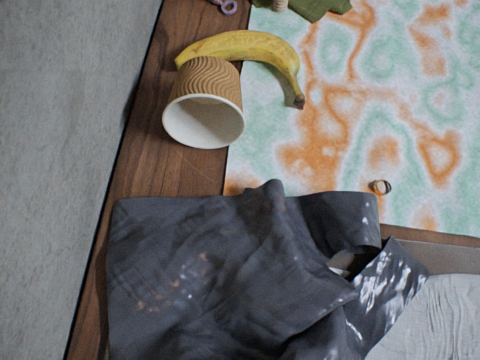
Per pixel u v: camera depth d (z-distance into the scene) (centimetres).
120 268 42.5
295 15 60.4
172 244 42.8
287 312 37.8
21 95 27.7
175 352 37.9
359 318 42.3
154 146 51.0
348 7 61.1
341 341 36.6
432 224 48.3
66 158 36.7
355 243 42.5
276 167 50.3
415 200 49.4
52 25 30.4
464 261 46.0
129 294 41.8
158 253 42.5
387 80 55.9
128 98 52.9
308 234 46.1
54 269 37.1
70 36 33.8
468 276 45.2
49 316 37.1
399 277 43.7
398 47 58.8
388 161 51.1
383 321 42.0
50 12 29.8
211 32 58.8
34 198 31.7
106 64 43.2
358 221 43.4
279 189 44.5
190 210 46.3
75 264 42.2
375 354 41.5
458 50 59.3
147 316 41.7
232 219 45.0
